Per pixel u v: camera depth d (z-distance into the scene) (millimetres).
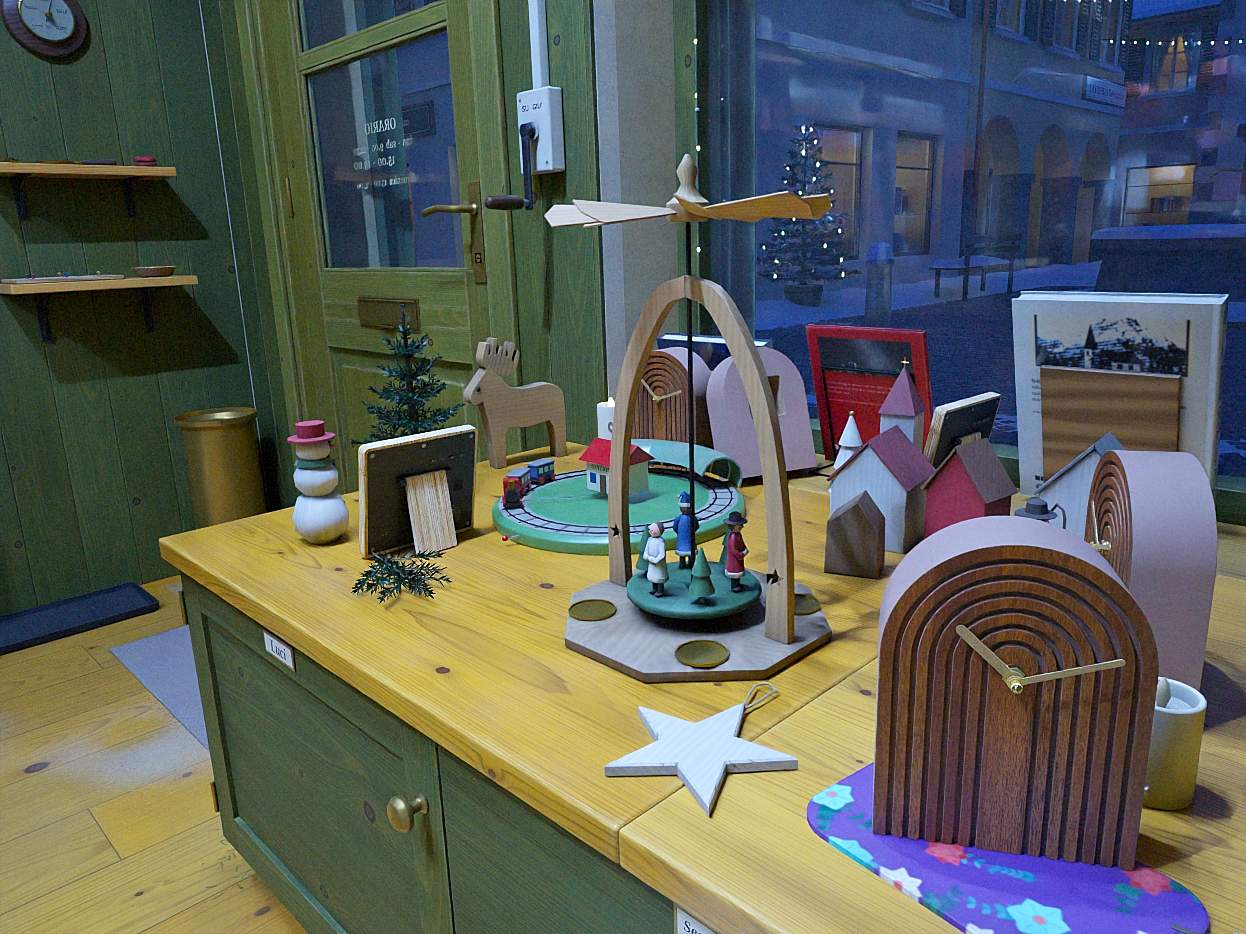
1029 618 504
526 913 724
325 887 1080
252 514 2611
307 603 973
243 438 2560
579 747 679
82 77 2349
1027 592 504
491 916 769
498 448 1518
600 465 1229
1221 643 810
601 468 1228
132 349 2532
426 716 746
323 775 1012
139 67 2438
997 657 508
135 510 2602
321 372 2491
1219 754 642
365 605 962
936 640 525
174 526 2686
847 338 1354
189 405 2664
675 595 857
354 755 936
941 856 542
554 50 1542
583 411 1674
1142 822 573
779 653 790
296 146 2337
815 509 1244
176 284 2419
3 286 2216
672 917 587
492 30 1622
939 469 1008
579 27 1489
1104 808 522
